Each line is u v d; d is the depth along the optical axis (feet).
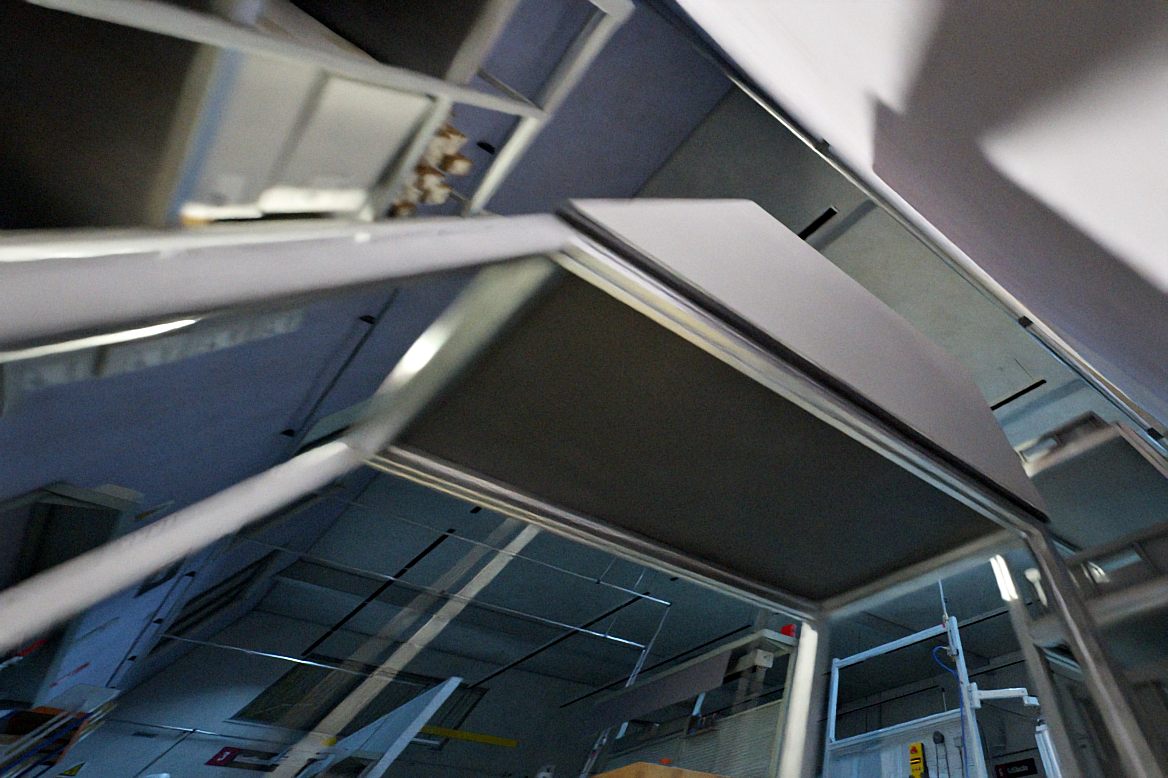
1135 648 2.619
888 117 1.030
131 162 1.968
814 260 3.293
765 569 2.549
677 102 8.171
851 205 10.740
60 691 12.228
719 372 1.707
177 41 1.718
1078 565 2.691
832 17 0.665
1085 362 5.264
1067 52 0.312
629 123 7.627
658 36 6.194
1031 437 15.563
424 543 18.793
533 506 2.086
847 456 1.998
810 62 1.176
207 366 5.557
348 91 2.221
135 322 0.557
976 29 0.378
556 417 1.832
